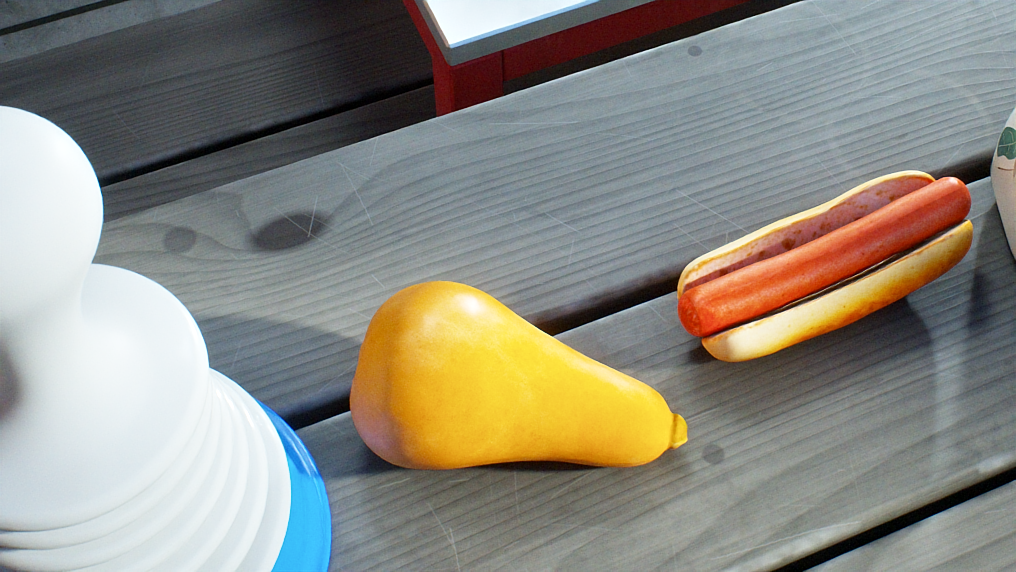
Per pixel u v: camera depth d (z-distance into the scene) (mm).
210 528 583
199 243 730
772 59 811
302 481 653
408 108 1175
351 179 755
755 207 757
